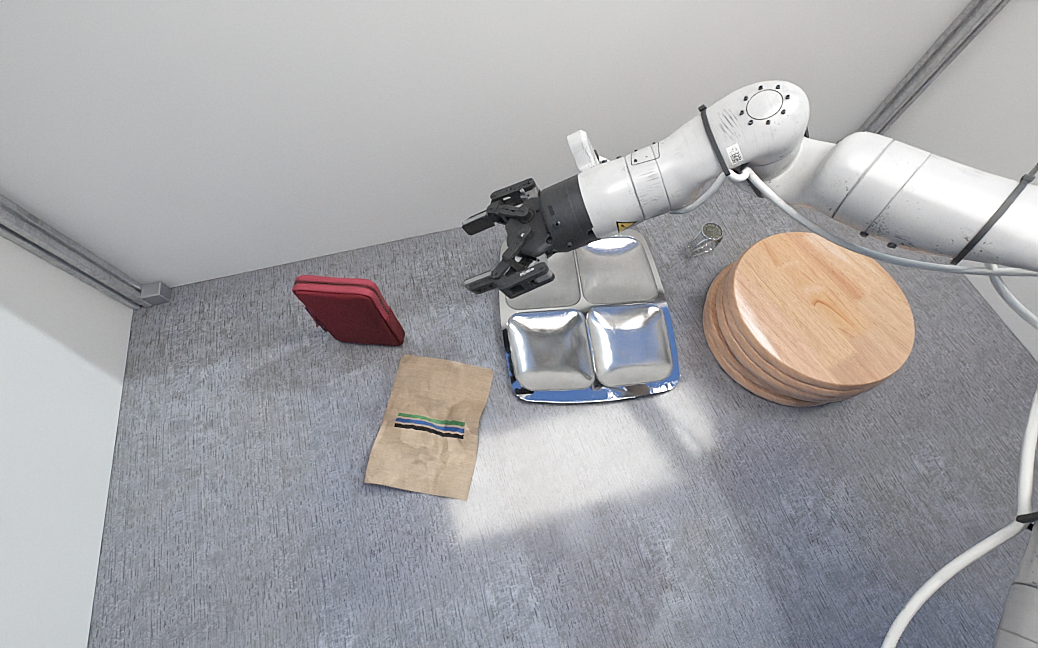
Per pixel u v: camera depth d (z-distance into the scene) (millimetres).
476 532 580
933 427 638
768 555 567
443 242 785
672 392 662
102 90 451
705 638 528
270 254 735
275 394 663
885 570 559
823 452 623
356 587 553
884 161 330
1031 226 284
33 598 482
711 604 543
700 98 670
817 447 626
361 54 485
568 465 617
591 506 593
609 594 549
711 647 524
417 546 573
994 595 546
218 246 688
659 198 418
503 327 694
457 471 606
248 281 751
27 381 530
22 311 544
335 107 532
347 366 683
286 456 623
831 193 355
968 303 727
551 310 708
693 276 752
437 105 565
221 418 648
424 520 586
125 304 709
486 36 503
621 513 589
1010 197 293
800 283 621
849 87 733
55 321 584
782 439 631
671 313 721
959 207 306
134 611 543
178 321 718
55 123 468
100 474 597
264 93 496
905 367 678
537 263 465
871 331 588
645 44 564
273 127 535
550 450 626
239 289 744
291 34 450
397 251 777
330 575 559
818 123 797
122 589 553
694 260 766
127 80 449
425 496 599
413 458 605
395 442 612
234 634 532
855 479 607
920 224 322
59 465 545
